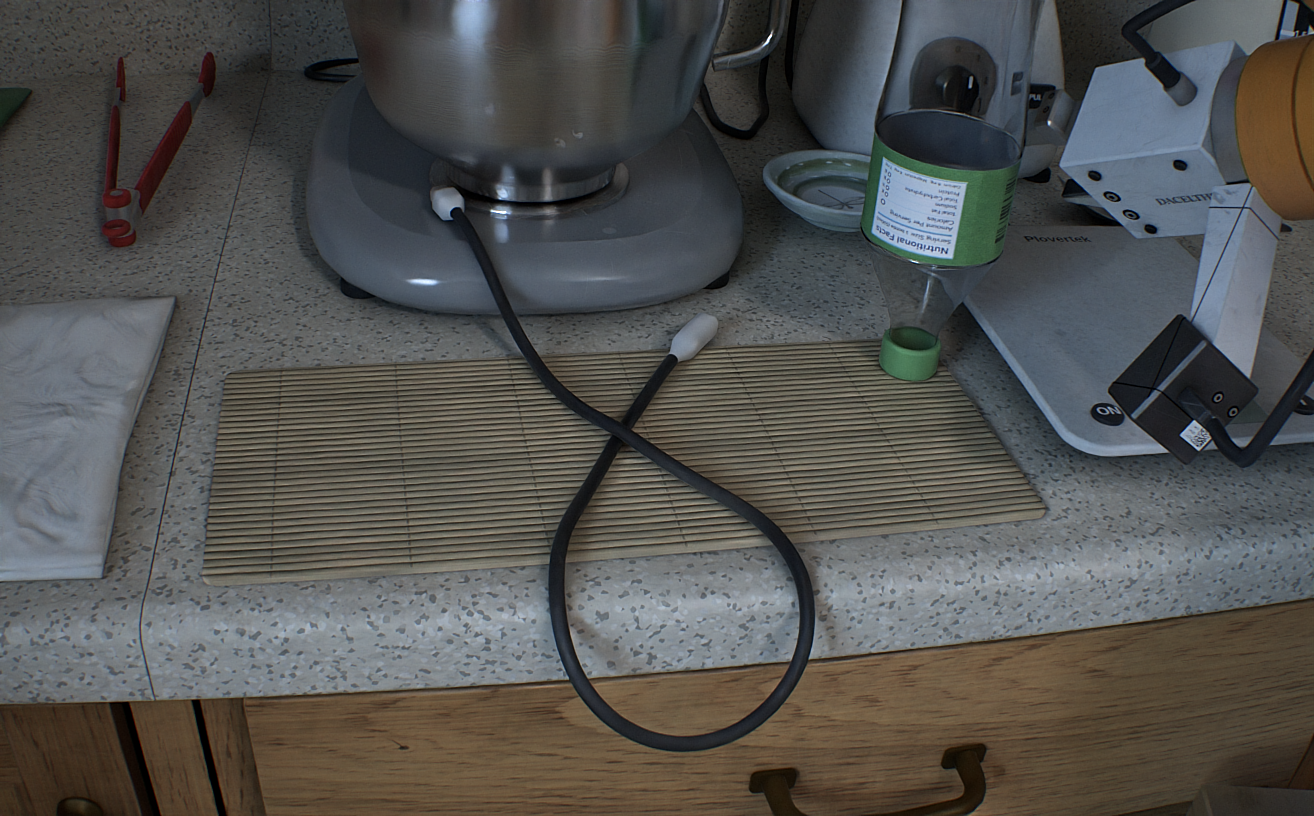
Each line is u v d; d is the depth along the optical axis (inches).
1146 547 20.52
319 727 20.06
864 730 22.64
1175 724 24.70
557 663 18.79
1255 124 18.64
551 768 21.58
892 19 31.02
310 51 37.07
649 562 19.36
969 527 20.74
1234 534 20.96
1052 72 32.14
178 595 17.69
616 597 18.63
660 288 25.31
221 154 31.17
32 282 25.04
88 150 30.94
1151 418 18.56
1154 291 27.07
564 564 18.69
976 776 22.92
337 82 36.05
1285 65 18.32
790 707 21.90
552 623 18.10
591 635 18.61
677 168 28.70
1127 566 20.28
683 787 22.51
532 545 19.32
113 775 20.73
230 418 21.40
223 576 18.04
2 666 16.88
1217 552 20.67
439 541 19.20
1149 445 21.99
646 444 21.05
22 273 25.33
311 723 19.98
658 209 26.76
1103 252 28.48
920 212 21.67
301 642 17.65
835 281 27.76
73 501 18.86
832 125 32.82
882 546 20.12
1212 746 25.46
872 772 23.36
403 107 23.90
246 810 21.93
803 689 21.71
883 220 22.24
